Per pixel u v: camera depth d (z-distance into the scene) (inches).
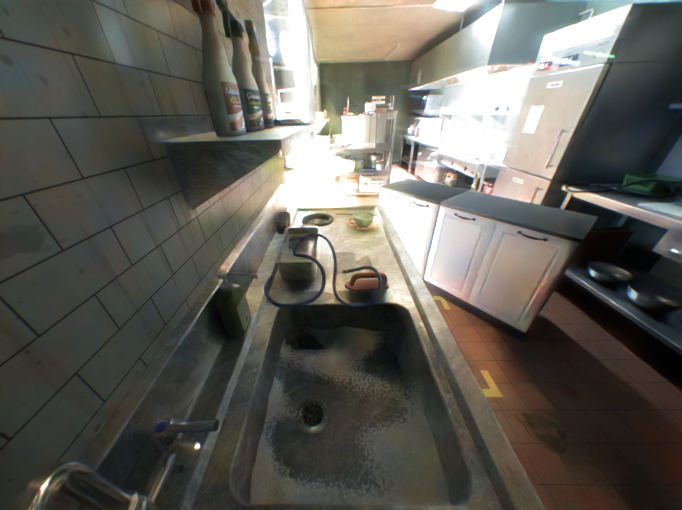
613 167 75.75
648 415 49.12
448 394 21.64
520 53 101.09
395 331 34.29
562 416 49.34
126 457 14.25
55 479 8.72
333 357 30.65
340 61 229.01
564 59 72.86
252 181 40.12
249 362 24.93
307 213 61.78
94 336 13.59
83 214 13.10
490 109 136.49
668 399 51.69
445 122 212.41
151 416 16.20
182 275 21.46
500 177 101.99
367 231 51.60
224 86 18.33
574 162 75.06
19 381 10.36
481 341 65.73
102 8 14.38
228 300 24.09
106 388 14.25
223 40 30.27
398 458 21.59
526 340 65.66
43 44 11.41
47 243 11.45
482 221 62.09
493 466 16.73
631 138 71.35
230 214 31.49
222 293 24.50
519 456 43.84
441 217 70.86
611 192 68.29
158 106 18.85
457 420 19.82
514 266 59.66
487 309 69.14
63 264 12.10
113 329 14.76
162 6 19.47
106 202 14.43
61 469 9.16
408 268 37.76
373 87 245.49
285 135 20.46
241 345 25.87
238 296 25.24
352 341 32.29
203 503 15.92
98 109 14.03
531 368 58.58
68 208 12.37
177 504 15.36
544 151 80.44
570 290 83.07
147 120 17.47
